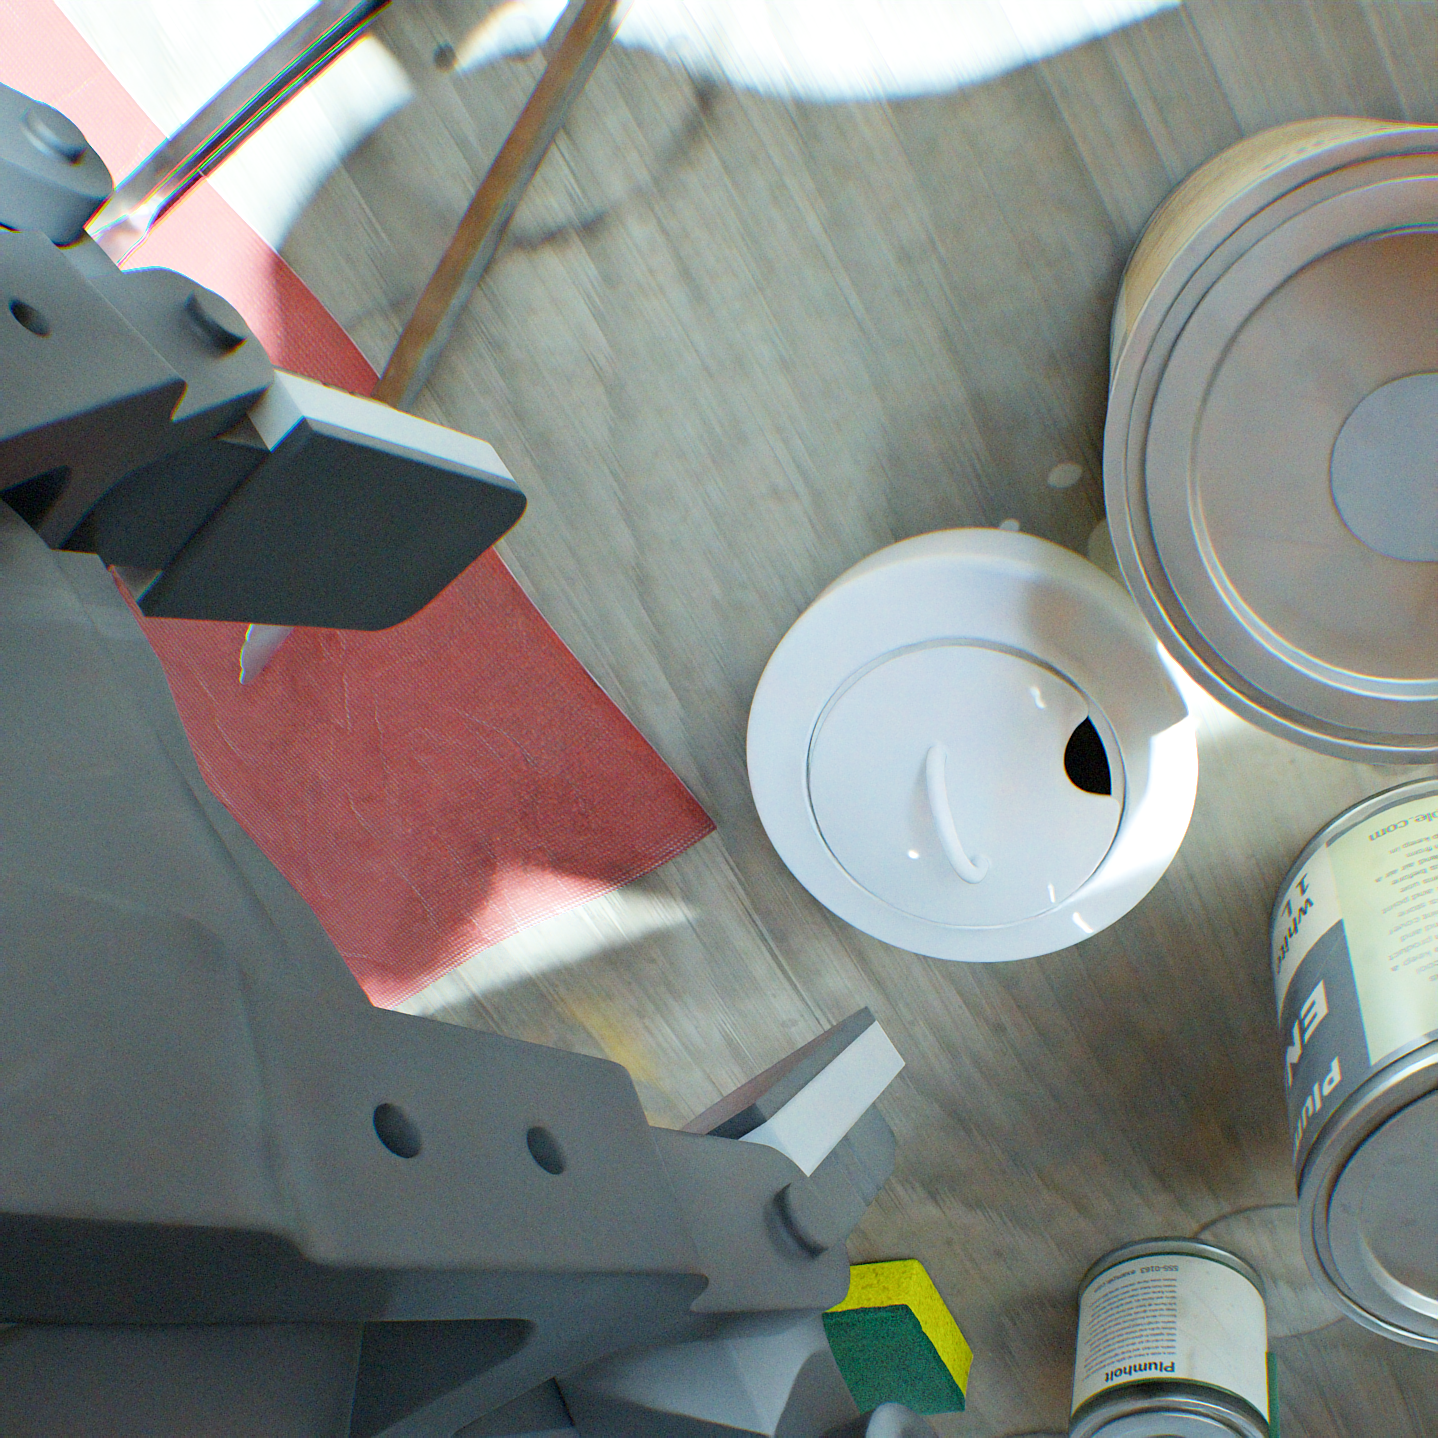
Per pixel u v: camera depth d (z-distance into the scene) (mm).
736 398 328
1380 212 172
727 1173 81
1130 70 258
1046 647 289
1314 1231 313
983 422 320
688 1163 78
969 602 289
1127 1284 485
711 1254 75
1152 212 278
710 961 455
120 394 59
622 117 285
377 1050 51
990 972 433
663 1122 511
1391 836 343
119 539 88
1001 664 291
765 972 453
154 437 71
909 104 272
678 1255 62
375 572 116
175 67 289
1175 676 298
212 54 286
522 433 345
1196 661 228
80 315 59
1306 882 367
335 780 435
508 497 119
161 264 325
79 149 75
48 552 58
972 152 277
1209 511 213
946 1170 496
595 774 412
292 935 61
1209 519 214
